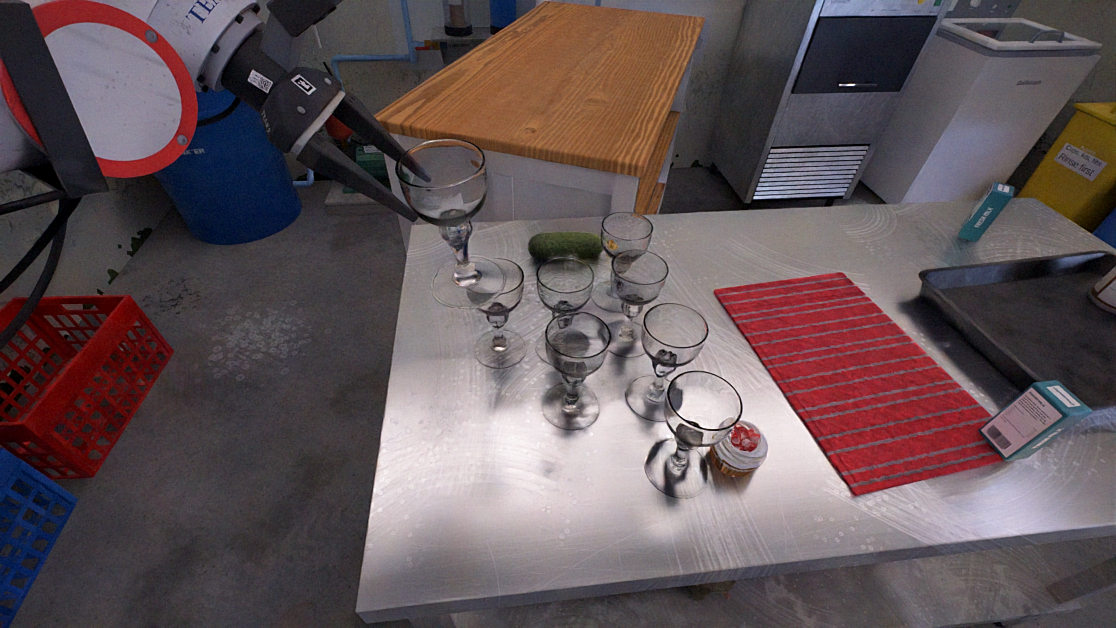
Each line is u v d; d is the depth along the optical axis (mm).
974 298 847
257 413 1597
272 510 1370
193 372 1712
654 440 636
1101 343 775
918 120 2327
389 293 2028
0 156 221
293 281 2070
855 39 1900
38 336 1634
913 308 830
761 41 2162
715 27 2352
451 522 555
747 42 2276
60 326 1792
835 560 546
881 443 635
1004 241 978
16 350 1561
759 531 555
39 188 1744
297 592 1223
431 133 1068
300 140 357
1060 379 720
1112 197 2113
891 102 2113
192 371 1715
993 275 867
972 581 1086
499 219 1182
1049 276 893
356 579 1247
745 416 666
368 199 2397
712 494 585
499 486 587
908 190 2409
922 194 2435
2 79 204
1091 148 2106
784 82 2016
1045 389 569
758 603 1045
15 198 1654
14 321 221
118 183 2117
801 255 931
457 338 759
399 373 707
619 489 587
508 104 1167
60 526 1316
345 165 373
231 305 1958
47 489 1295
